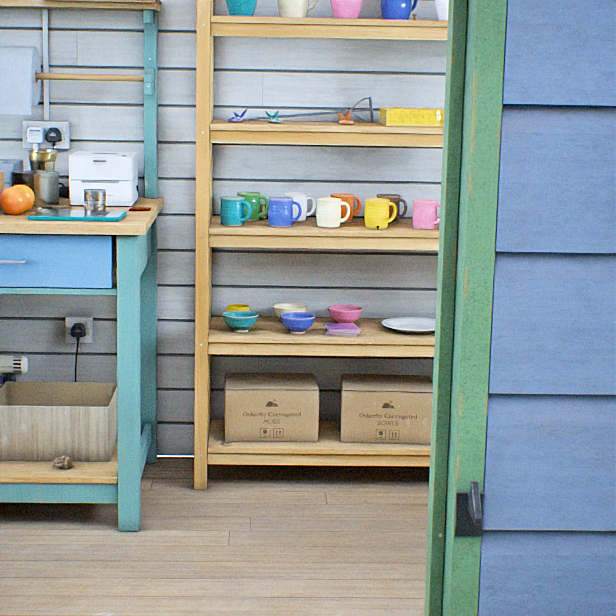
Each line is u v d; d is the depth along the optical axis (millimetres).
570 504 1106
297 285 4384
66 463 3800
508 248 1064
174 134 4279
